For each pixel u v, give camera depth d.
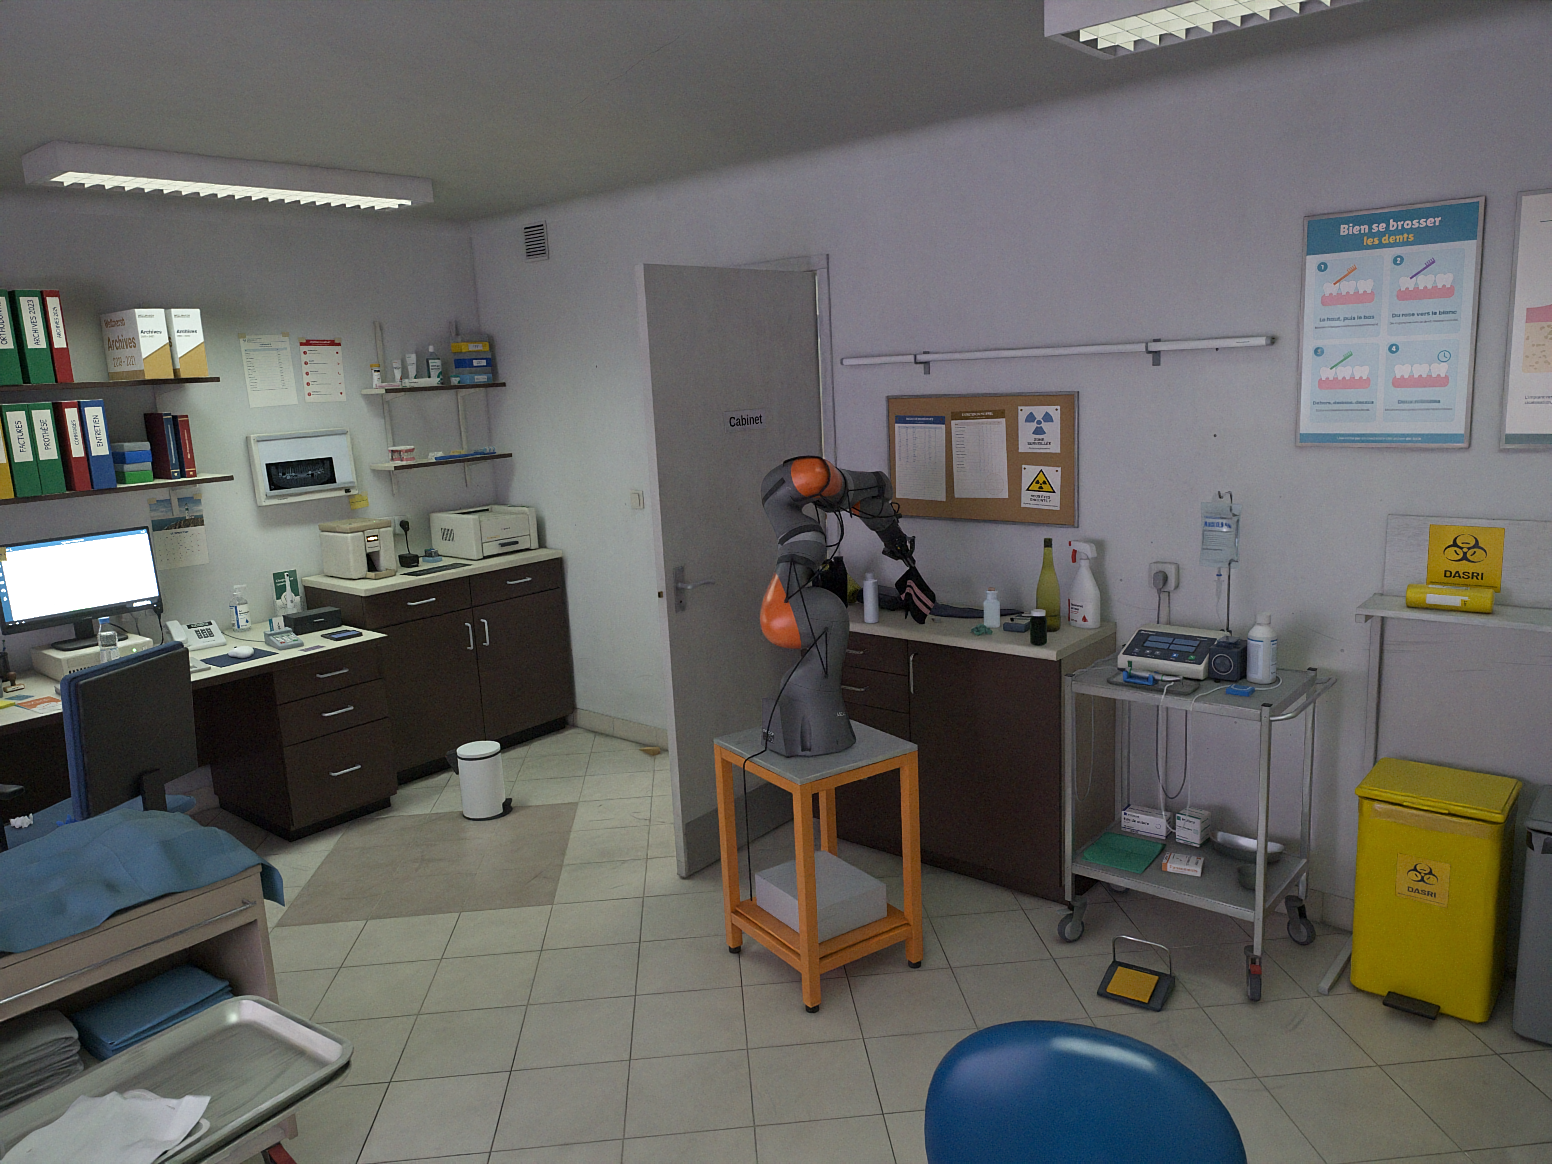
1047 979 3.134
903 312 3.943
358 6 2.265
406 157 3.809
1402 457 3.009
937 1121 1.338
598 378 5.040
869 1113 2.614
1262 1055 2.754
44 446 3.905
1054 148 3.485
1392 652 3.109
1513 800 2.790
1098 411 3.541
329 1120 2.686
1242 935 3.314
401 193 4.141
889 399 4.031
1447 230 2.841
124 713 3.244
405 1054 2.935
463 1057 2.909
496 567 5.090
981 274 3.722
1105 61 2.997
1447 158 2.827
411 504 5.339
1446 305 2.871
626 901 3.720
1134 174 3.339
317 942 3.550
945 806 3.699
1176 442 3.397
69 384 3.946
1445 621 2.828
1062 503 3.663
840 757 3.041
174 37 2.403
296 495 4.833
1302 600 3.240
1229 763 3.464
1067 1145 1.267
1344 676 3.202
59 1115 1.473
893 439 4.049
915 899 3.182
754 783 4.110
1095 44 2.539
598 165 4.133
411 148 3.666
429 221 5.255
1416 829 2.831
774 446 4.047
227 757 4.570
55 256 4.141
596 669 5.414
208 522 4.636
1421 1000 2.881
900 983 3.151
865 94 3.234
